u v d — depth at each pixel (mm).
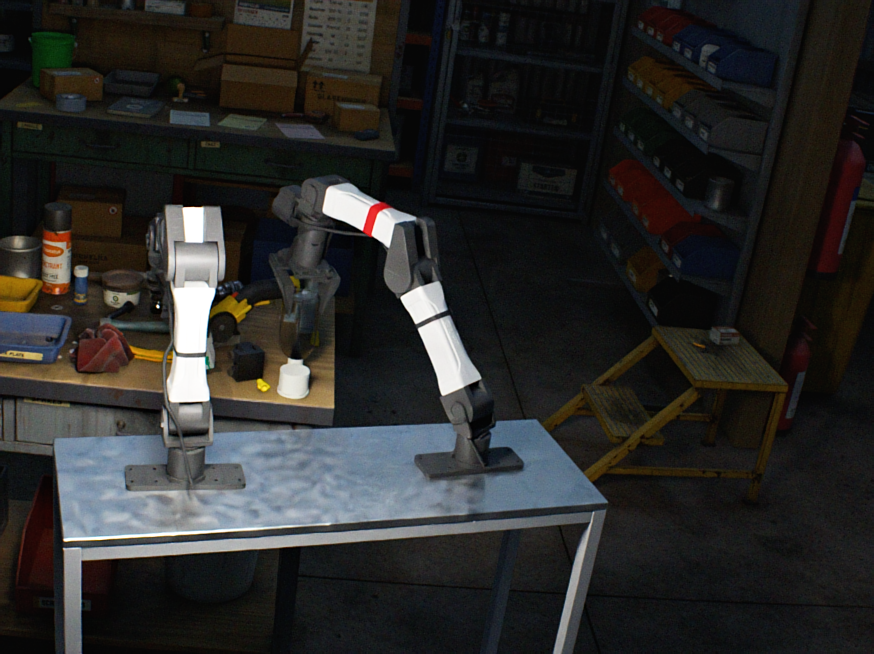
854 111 6623
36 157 4160
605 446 4150
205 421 1869
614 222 5581
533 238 6378
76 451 1940
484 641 2494
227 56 4674
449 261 5811
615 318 5389
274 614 2630
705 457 4176
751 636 3168
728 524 3742
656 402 4569
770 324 4107
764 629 3208
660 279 4746
